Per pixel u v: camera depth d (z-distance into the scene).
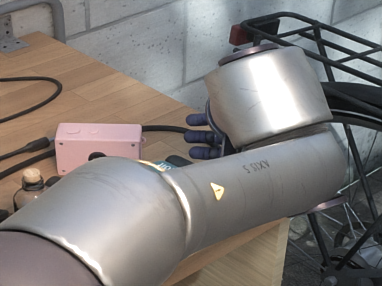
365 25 1.910
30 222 0.410
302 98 0.599
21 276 0.370
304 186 0.564
